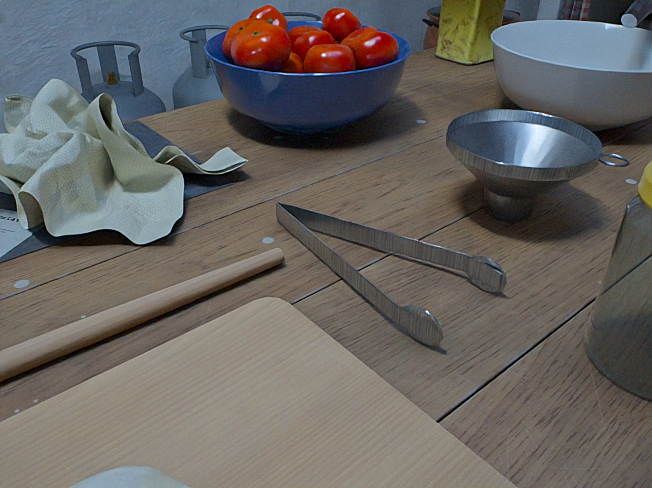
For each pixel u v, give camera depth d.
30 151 0.528
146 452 0.319
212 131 0.750
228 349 0.388
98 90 1.786
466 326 0.436
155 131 0.747
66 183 0.522
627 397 0.379
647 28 2.091
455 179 0.642
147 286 0.472
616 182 0.641
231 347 0.389
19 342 0.415
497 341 0.422
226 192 0.610
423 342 0.416
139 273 0.487
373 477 0.308
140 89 1.800
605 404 0.374
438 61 1.035
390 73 0.673
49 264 0.497
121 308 0.420
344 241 0.533
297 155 0.691
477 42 0.995
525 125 0.601
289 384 0.362
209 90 1.933
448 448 0.324
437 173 0.654
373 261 0.507
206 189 0.613
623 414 0.367
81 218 0.542
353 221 0.563
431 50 1.097
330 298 0.462
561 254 0.519
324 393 0.356
